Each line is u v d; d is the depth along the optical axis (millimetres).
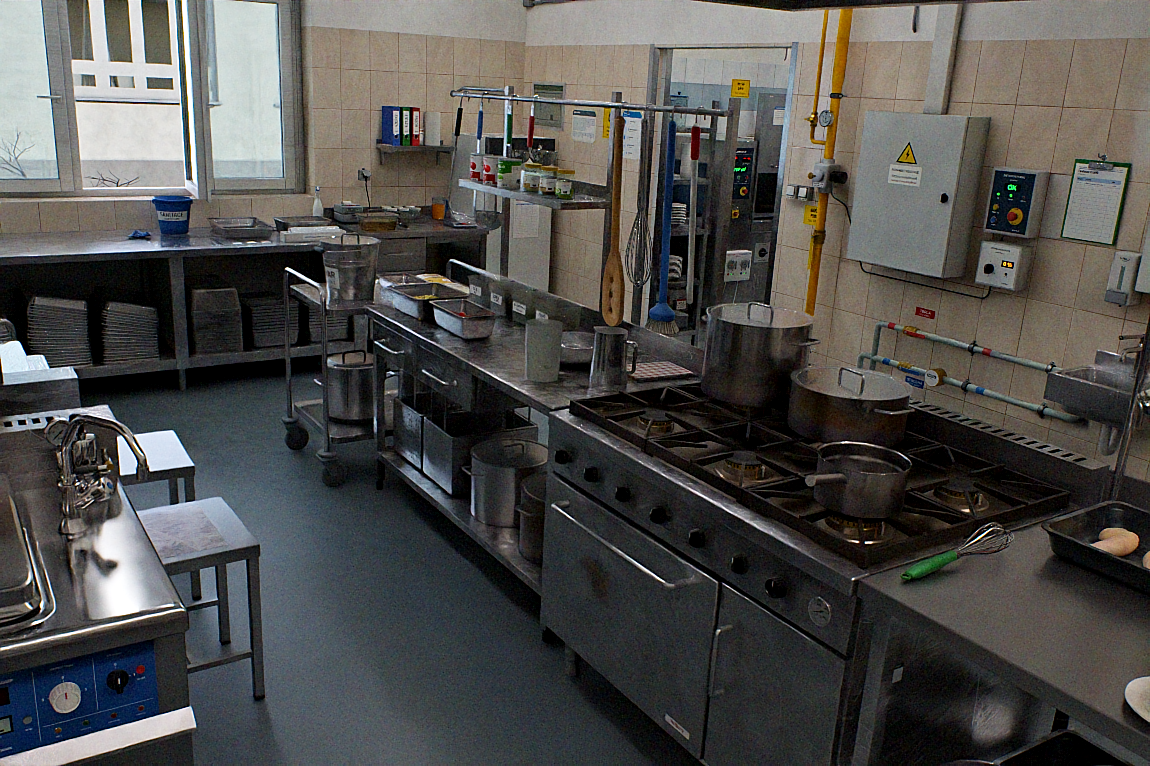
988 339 4488
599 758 2863
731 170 3312
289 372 4954
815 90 5059
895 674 2230
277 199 6824
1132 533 2238
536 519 3517
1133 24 3808
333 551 4028
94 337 5885
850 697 2160
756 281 8355
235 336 6050
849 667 2134
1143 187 3844
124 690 1828
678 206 6815
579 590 2991
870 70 4861
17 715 1736
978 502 2519
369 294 4699
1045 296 4234
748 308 3102
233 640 3364
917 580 2056
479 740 2916
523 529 3592
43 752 1772
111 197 6402
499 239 7117
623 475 2746
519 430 4183
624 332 3376
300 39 6812
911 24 4639
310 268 6958
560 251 7427
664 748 2921
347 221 6837
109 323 5653
